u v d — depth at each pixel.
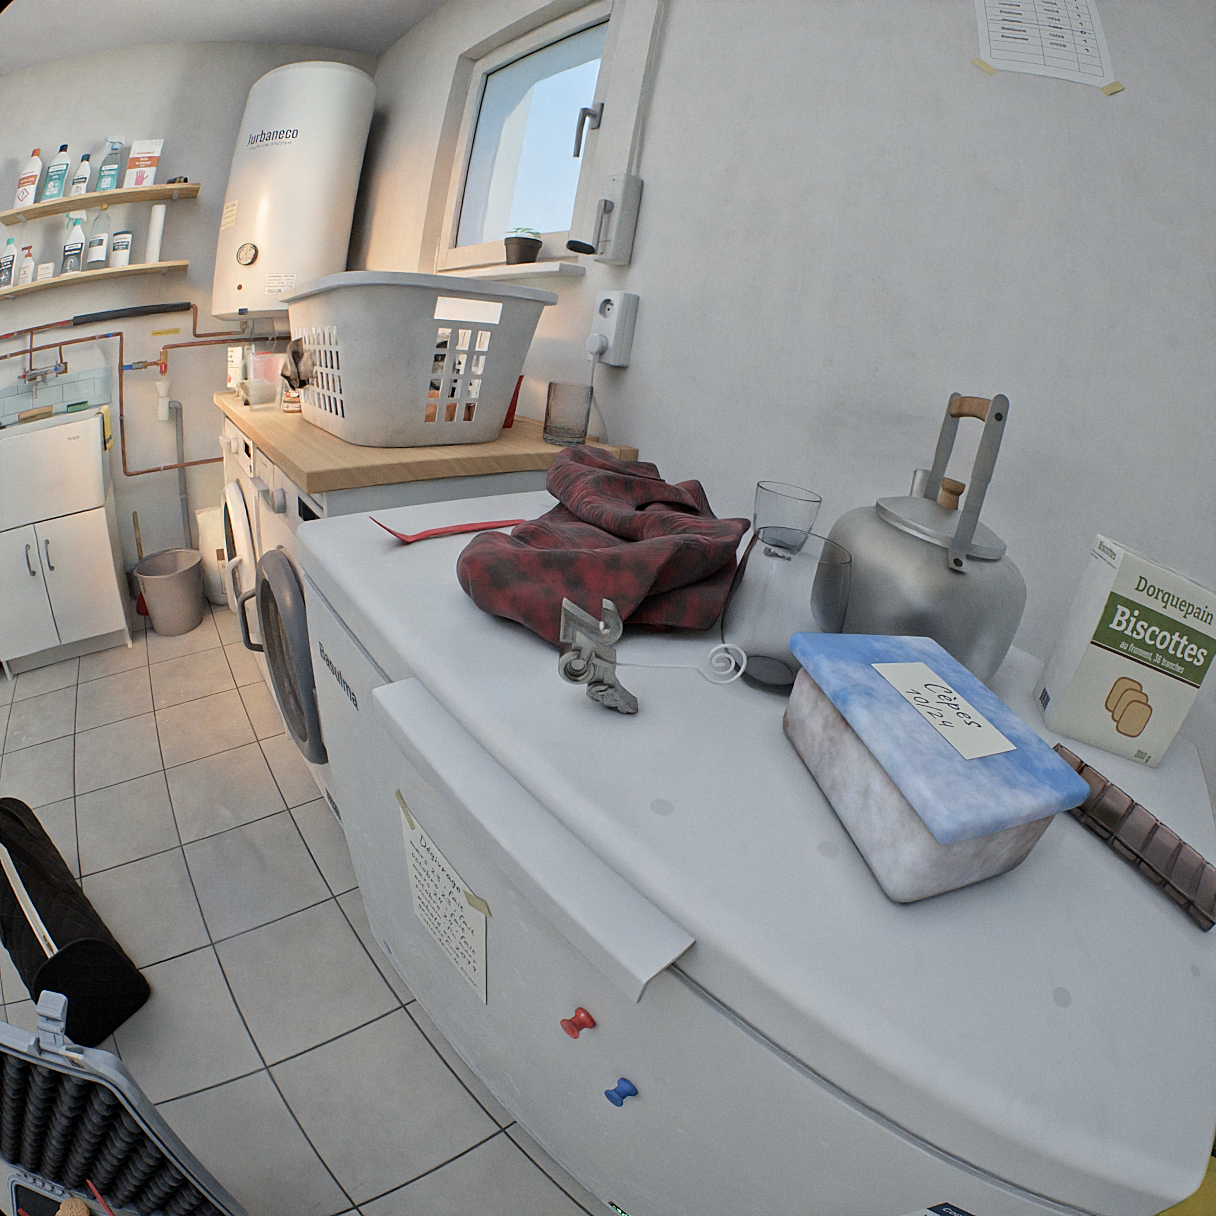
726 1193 0.282
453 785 0.300
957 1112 0.140
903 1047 0.165
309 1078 0.646
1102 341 0.463
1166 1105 0.090
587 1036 0.352
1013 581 0.391
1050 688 0.418
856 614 0.435
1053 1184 0.096
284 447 0.744
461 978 0.545
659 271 0.912
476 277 1.195
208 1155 0.424
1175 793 0.320
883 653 0.328
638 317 0.972
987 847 0.220
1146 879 0.236
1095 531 0.532
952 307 0.594
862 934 0.219
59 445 1.145
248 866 1.018
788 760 0.336
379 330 0.679
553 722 0.339
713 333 0.871
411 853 0.523
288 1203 0.410
